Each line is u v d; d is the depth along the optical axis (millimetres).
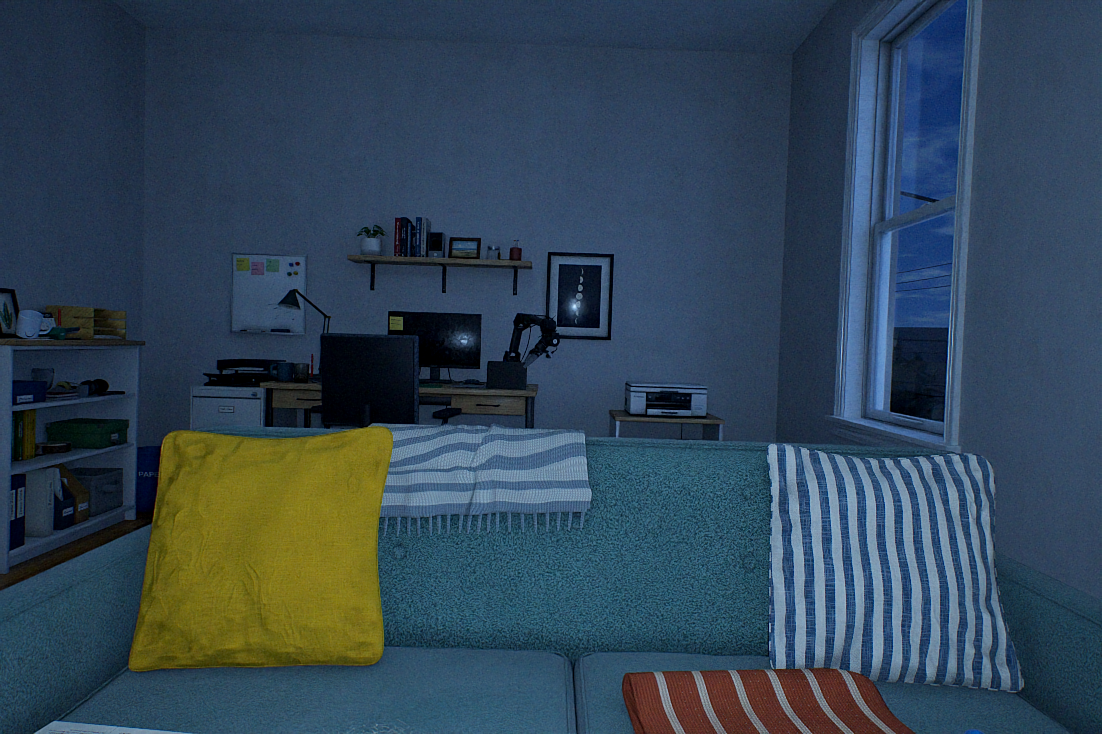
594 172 4420
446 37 4337
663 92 4412
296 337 4425
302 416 4439
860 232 3437
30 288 3475
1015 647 1291
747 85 4418
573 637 1370
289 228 4406
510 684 1180
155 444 4432
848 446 1462
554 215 4424
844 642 1226
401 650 1310
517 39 4329
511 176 4414
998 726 1108
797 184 4239
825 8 3828
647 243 4437
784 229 4445
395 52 4385
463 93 4397
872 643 1219
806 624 1239
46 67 3545
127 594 1263
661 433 4471
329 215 4407
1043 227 2110
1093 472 1890
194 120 4381
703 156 4426
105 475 3630
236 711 1075
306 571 1207
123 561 1270
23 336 3093
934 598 1218
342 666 1225
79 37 3778
